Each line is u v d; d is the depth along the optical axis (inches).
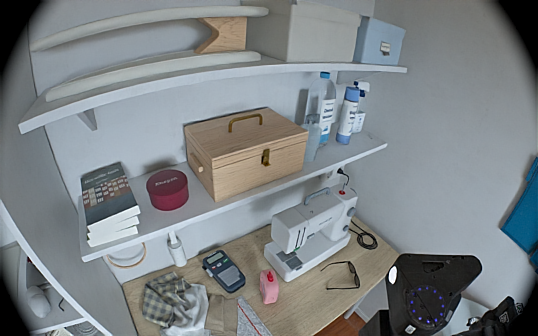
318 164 32.94
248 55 19.78
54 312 14.31
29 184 12.18
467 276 11.56
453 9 23.58
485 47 21.98
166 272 38.17
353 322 60.16
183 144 30.00
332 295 37.23
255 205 44.18
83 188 21.18
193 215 23.99
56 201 17.70
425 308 10.16
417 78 33.88
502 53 19.98
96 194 20.75
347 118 35.53
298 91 36.16
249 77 30.34
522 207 22.36
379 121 43.24
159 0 19.01
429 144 35.77
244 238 46.12
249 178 26.73
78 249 20.14
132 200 20.75
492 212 27.71
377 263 42.55
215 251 40.99
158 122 26.52
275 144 26.40
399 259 13.04
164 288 34.76
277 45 21.44
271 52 22.50
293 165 30.00
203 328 30.87
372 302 56.72
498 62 21.10
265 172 27.73
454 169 32.75
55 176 19.07
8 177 8.98
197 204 25.29
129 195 21.23
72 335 20.79
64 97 13.30
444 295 10.72
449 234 35.65
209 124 28.23
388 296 12.79
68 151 21.06
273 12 20.00
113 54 19.42
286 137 26.88
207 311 32.51
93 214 18.65
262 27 22.22
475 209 30.49
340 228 41.55
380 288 53.35
